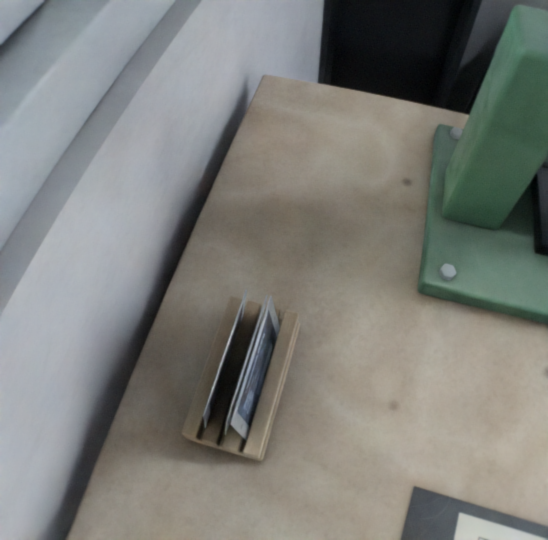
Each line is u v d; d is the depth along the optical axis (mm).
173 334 376
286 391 351
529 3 1103
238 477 319
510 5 1125
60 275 270
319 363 362
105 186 298
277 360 336
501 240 395
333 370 359
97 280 316
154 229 394
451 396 346
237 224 431
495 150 323
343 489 314
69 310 288
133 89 308
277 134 490
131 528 301
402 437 331
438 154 448
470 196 371
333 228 427
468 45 1265
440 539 291
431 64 1195
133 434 335
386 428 335
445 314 381
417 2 1059
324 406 345
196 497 312
